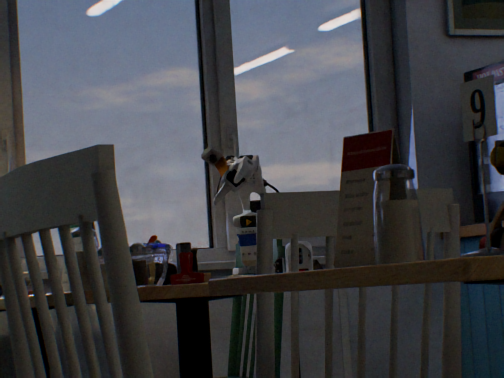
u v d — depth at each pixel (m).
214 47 5.103
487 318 5.083
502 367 5.009
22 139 4.785
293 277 1.850
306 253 2.827
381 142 2.065
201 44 5.114
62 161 1.546
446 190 2.511
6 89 4.756
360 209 2.074
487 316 5.083
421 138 5.291
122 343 1.459
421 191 2.479
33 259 1.688
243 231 3.164
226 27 5.105
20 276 1.748
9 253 1.748
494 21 5.459
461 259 1.488
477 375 5.152
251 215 3.232
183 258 2.785
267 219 2.336
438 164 5.311
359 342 2.436
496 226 2.128
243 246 3.165
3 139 4.726
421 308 5.224
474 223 5.351
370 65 5.361
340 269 1.732
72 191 1.526
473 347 5.170
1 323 4.586
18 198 1.671
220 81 5.076
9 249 1.747
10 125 4.750
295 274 1.844
